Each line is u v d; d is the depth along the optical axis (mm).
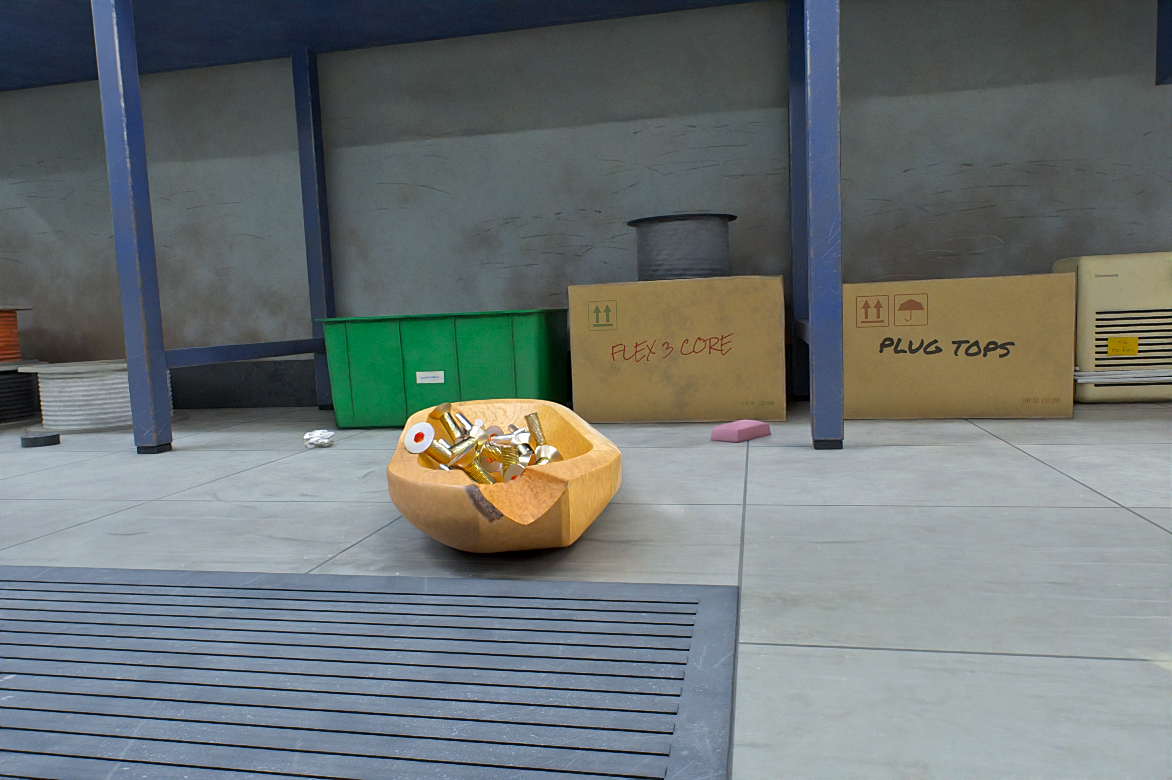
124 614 547
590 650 457
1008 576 556
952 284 1257
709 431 1258
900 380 1291
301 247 1854
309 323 1870
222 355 1438
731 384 1341
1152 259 1336
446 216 1776
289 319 1879
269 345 1577
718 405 1350
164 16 1509
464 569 623
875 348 1296
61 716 405
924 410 1287
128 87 1226
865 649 450
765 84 1612
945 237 1574
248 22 1557
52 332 2016
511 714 385
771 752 351
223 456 1218
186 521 817
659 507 791
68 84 1933
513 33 1704
